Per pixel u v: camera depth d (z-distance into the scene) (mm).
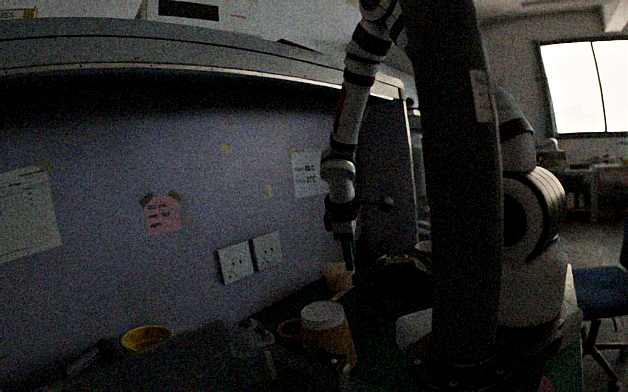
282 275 795
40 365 328
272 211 770
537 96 3631
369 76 390
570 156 3478
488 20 3678
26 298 330
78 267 414
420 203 1591
